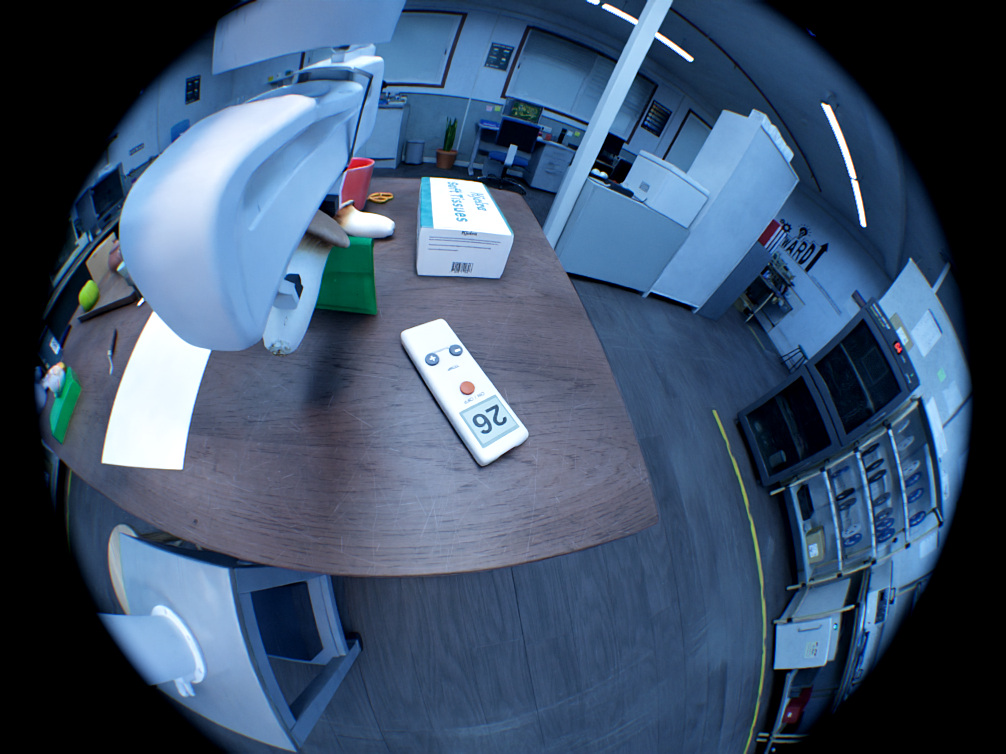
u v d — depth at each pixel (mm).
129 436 88
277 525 139
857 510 598
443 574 162
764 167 888
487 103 2321
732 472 1287
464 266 329
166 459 111
